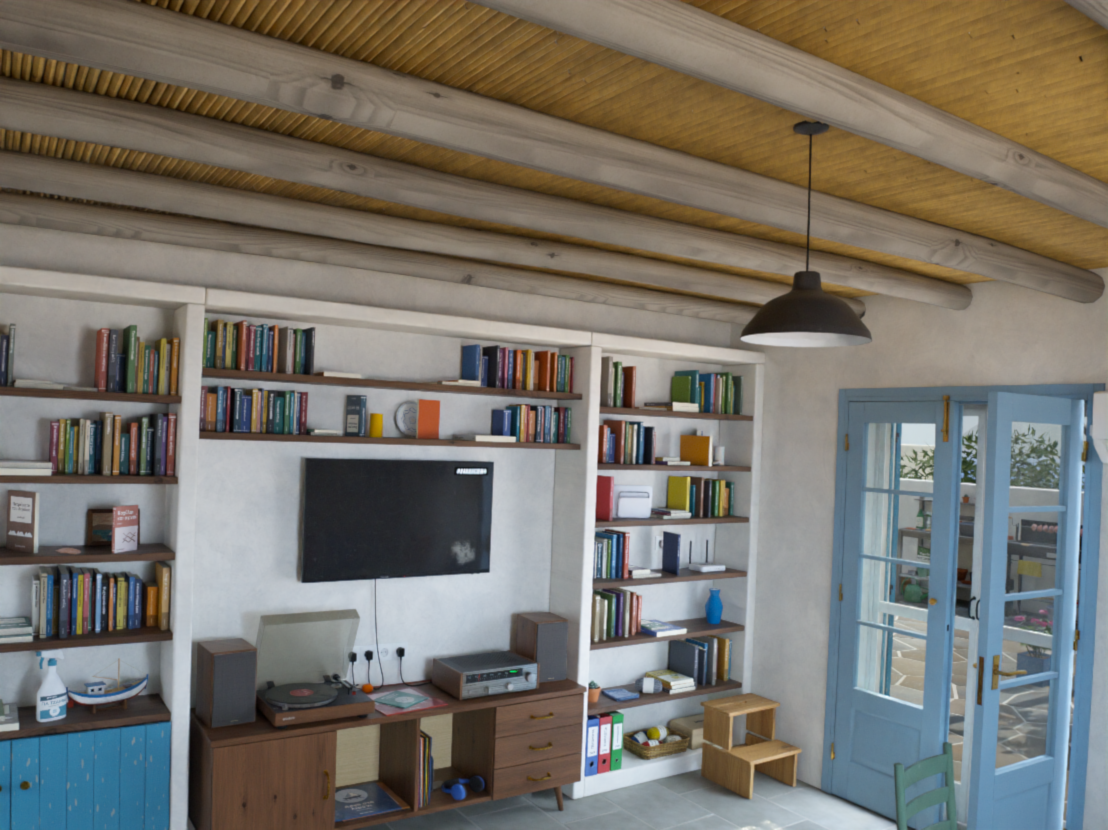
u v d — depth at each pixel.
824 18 1.609
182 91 2.086
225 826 3.400
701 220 3.192
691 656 5.047
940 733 4.165
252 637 3.897
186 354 3.449
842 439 4.723
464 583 4.482
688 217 3.153
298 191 3.005
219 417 3.666
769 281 4.263
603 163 2.191
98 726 3.290
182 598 3.449
